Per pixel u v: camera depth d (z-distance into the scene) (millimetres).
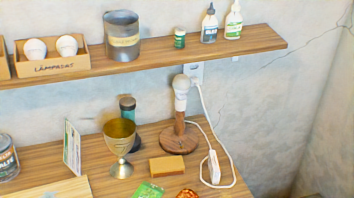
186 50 1274
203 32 1286
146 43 1298
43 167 1357
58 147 1432
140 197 1266
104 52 1246
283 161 1982
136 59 1222
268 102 1698
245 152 1849
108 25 1146
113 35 1157
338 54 1629
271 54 1544
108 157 1402
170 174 1342
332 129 1746
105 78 1373
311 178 1962
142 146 1450
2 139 1279
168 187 1309
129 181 1322
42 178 1320
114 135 1309
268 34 1374
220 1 1335
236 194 1297
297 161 2018
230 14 1293
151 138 1484
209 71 1497
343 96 1644
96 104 1426
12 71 1147
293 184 2130
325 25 1542
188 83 1295
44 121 1400
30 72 1119
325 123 1783
